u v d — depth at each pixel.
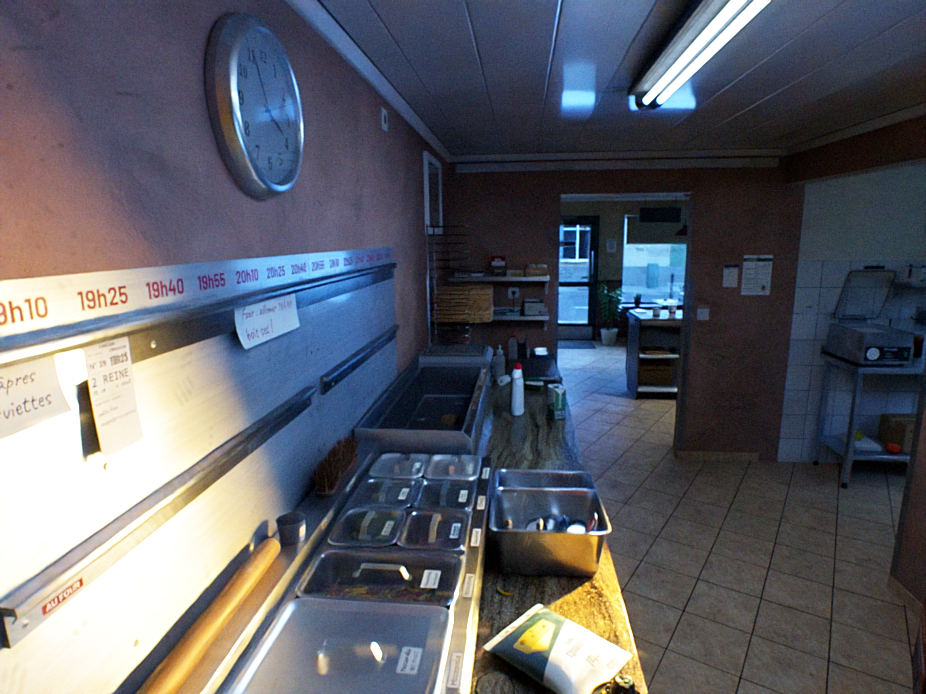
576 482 1.859
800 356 4.143
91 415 0.702
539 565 1.475
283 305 1.259
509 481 1.887
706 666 2.272
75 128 0.671
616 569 2.965
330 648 0.929
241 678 0.848
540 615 1.249
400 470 1.646
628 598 2.722
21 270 0.600
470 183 4.145
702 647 2.380
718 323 4.161
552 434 2.555
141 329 0.762
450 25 1.566
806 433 4.253
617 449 4.639
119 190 0.750
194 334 0.913
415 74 2.045
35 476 0.618
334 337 1.638
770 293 4.078
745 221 3.997
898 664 2.241
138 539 0.777
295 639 0.945
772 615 2.570
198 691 0.792
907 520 2.615
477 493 1.514
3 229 0.577
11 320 0.586
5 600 0.574
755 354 4.178
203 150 0.952
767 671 2.234
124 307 0.762
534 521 1.687
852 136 3.087
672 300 8.779
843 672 2.212
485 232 4.205
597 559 1.459
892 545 3.119
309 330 1.443
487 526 1.534
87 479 0.695
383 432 1.801
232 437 1.057
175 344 0.862
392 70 1.985
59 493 0.651
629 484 3.986
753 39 1.685
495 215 4.172
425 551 1.207
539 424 2.693
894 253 3.932
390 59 1.861
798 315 4.085
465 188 4.156
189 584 0.915
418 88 2.234
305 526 1.260
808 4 1.418
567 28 1.598
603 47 1.762
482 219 4.188
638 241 9.023
